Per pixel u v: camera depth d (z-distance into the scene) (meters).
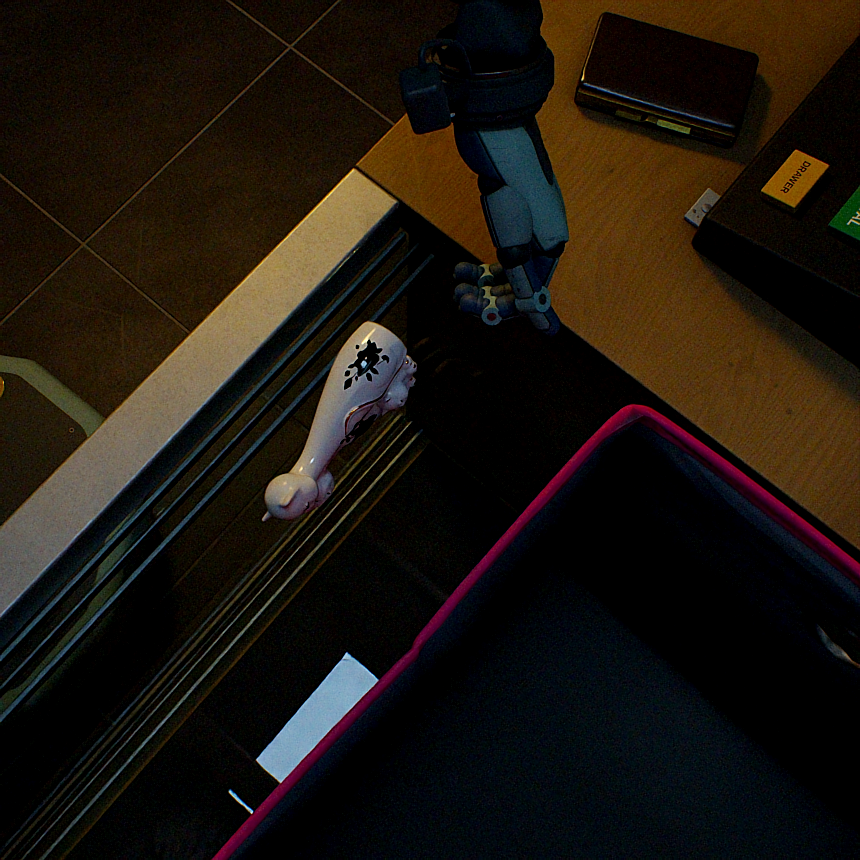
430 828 0.665
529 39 0.549
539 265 0.626
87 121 1.928
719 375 0.770
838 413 0.763
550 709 0.687
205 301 1.824
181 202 1.881
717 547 0.520
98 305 1.820
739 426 0.759
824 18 0.864
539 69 0.564
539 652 0.696
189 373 0.766
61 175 1.894
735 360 0.774
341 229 0.802
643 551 0.587
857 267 0.726
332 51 1.979
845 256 0.732
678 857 0.662
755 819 0.667
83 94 1.945
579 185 0.816
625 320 0.782
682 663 0.667
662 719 0.684
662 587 0.612
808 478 0.748
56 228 1.863
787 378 0.770
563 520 0.568
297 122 1.932
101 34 1.984
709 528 0.511
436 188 0.814
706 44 0.833
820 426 0.759
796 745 0.630
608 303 0.786
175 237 1.860
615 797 0.672
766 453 0.753
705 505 0.495
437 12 2.007
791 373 0.771
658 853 0.662
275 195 1.887
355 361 0.690
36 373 1.523
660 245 0.801
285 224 1.870
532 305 0.619
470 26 0.539
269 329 0.777
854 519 0.739
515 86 0.556
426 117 0.504
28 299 1.822
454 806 0.669
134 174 1.897
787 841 0.663
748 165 0.779
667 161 0.823
